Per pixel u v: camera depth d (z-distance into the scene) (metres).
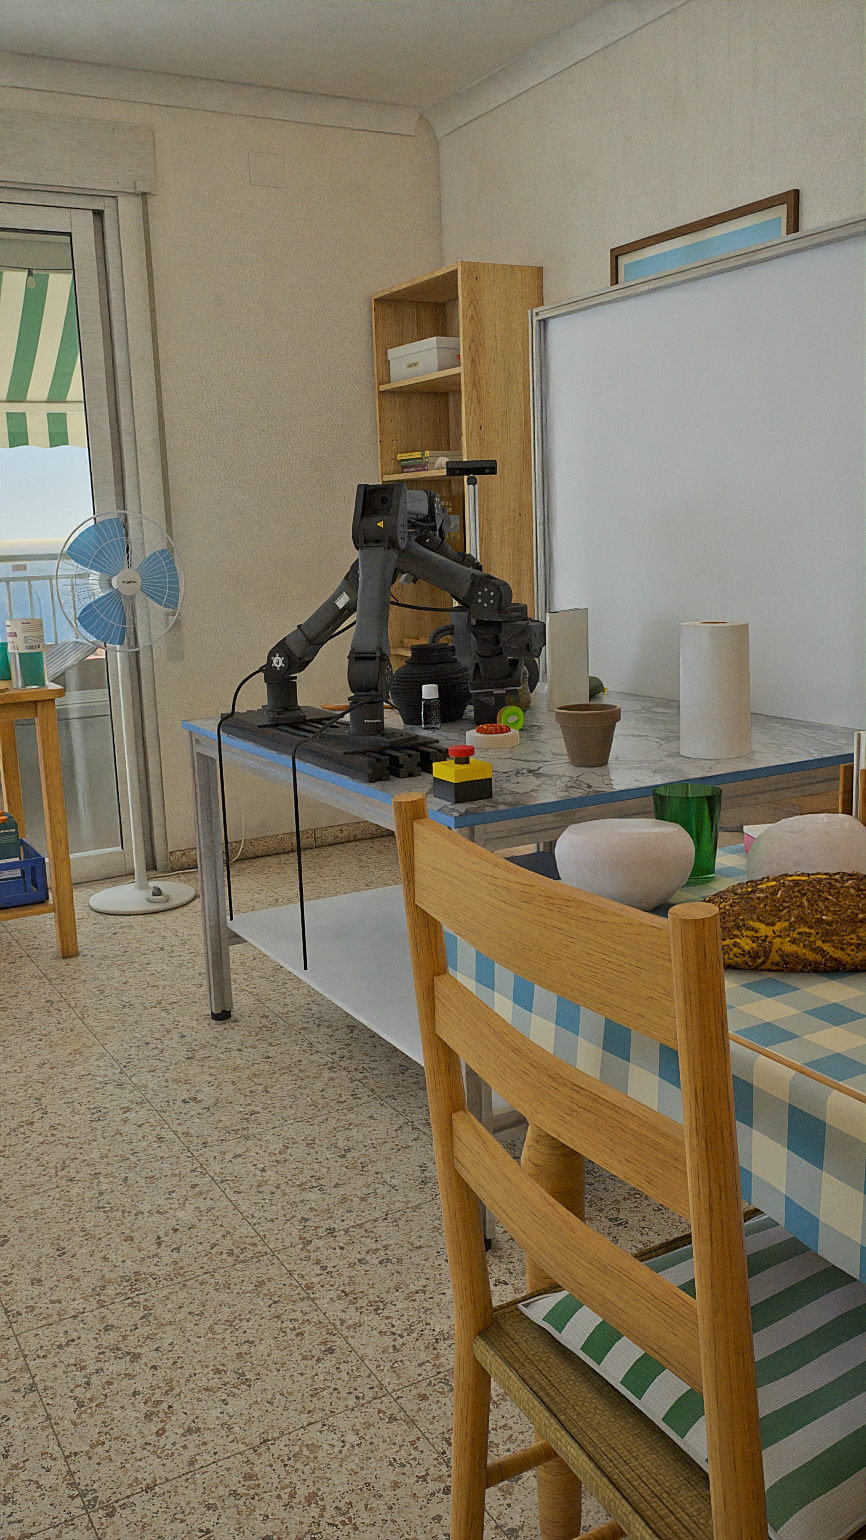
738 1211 0.732
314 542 4.475
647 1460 0.953
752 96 3.203
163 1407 1.707
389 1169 2.313
